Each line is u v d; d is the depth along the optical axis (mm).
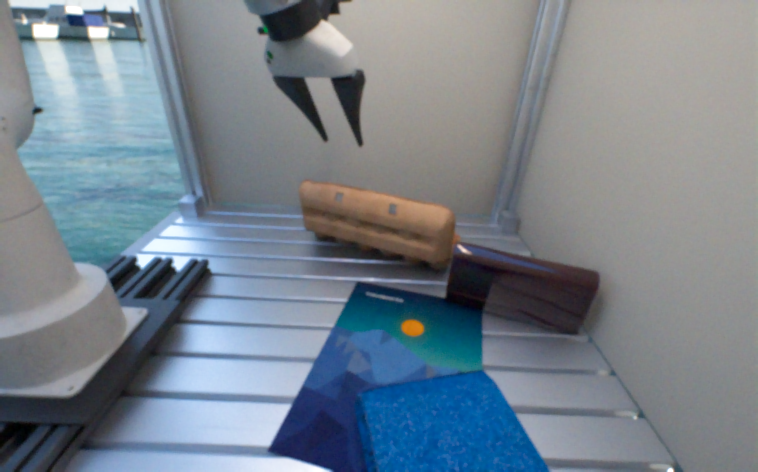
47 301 339
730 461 300
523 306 502
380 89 708
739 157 304
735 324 301
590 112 525
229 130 754
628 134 442
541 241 662
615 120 468
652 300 392
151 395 399
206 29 659
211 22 653
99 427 356
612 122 474
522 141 726
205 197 800
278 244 686
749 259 292
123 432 352
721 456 307
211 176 808
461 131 747
